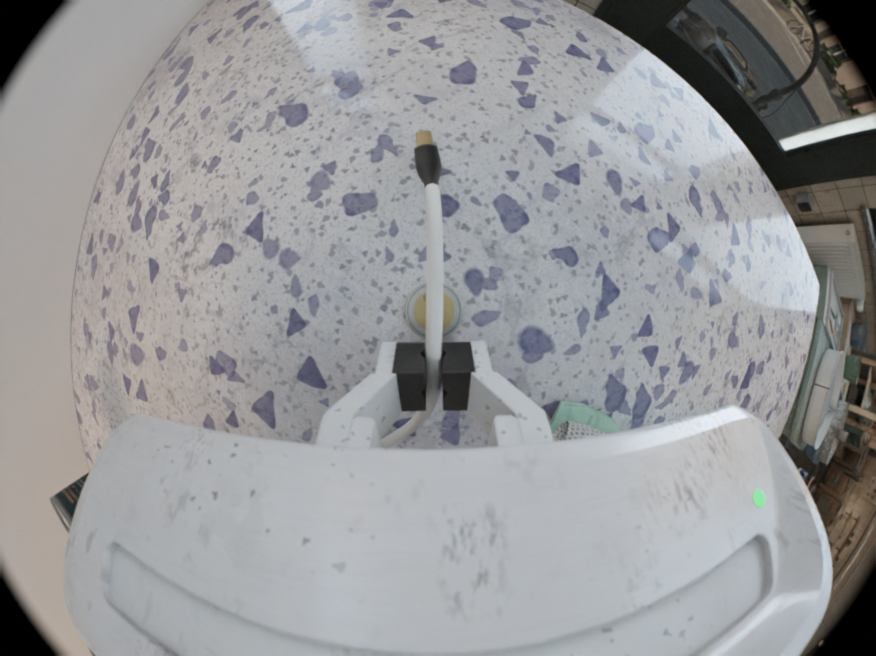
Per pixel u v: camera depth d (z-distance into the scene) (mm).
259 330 128
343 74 109
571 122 115
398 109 114
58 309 103
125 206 113
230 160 114
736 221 121
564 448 51
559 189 120
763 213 119
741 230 122
